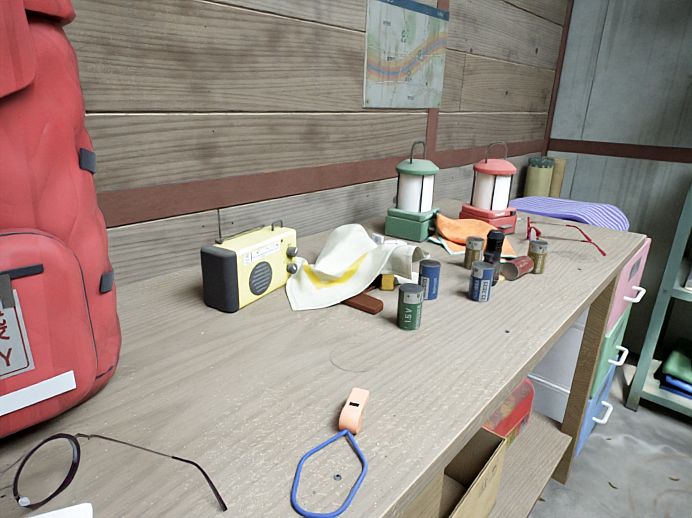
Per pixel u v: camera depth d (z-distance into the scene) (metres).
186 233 0.803
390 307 0.680
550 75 1.929
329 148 1.023
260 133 0.870
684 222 1.440
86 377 0.387
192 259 0.825
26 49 0.320
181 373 0.504
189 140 0.764
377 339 0.588
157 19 0.678
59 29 0.364
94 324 0.422
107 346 0.450
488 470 0.925
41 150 0.350
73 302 0.363
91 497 0.346
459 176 1.531
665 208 1.853
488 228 0.987
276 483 0.363
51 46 0.346
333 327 0.615
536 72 1.808
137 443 0.401
